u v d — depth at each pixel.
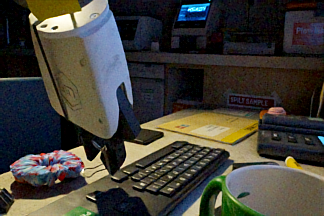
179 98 1.557
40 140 0.797
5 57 2.018
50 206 0.326
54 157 0.454
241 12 1.792
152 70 1.445
